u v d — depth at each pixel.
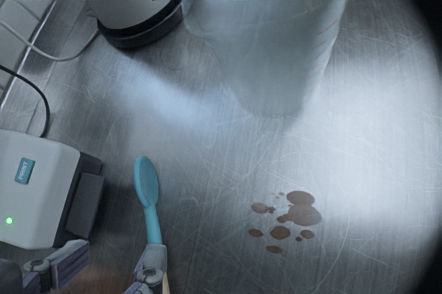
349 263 0.187
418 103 0.204
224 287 0.216
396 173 0.195
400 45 0.227
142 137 0.306
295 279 0.198
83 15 0.463
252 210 0.230
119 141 0.317
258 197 0.232
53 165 0.239
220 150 0.262
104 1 0.298
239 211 0.234
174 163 0.277
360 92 0.229
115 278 0.256
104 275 0.262
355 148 0.215
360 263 0.184
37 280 0.093
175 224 0.253
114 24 0.336
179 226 0.251
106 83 0.364
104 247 0.273
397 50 0.227
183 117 0.293
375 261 0.180
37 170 0.234
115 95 0.348
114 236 0.274
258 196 0.233
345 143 0.219
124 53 0.372
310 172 0.223
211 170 0.258
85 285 0.266
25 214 0.223
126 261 0.258
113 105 0.343
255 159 0.245
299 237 0.208
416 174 0.188
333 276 0.188
